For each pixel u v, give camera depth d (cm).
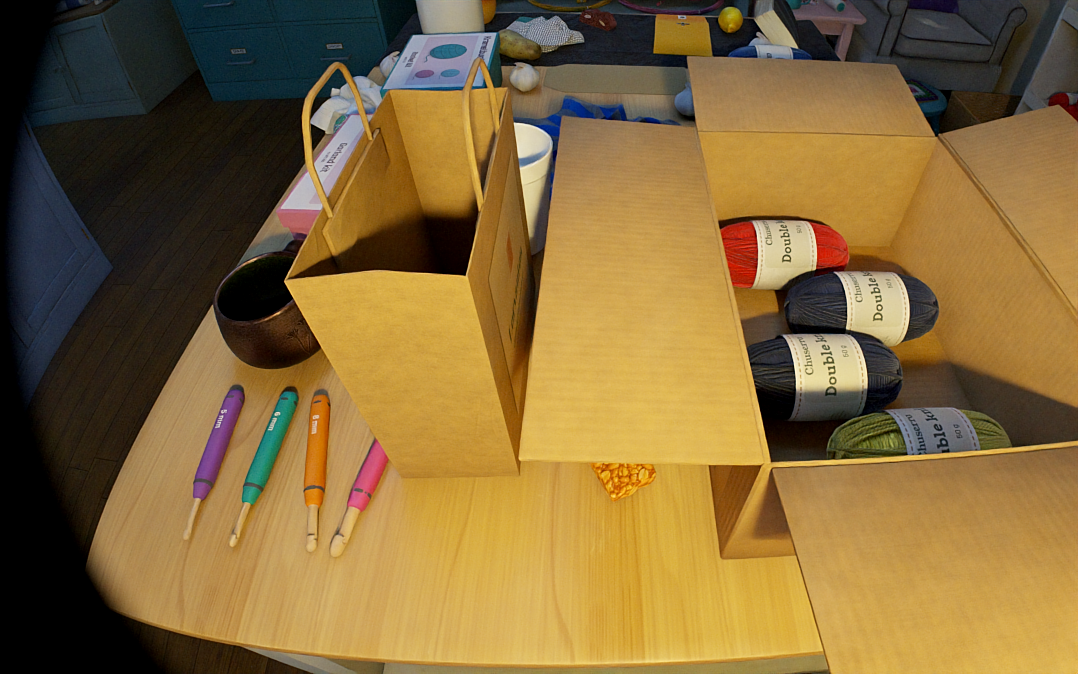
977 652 21.0
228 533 40.2
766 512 34.8
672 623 37.9
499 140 39.6
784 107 59.1
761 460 30.0
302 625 36.0
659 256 41.1
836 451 42.6
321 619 36.5
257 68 238.3
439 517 42.8
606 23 115.3
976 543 25.7
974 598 23.2
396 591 38.4
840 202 63.0
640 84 97.9
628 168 49.1
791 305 53.9
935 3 242.6
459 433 41.0
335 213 33.8
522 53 100.2
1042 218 45.7
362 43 234.2
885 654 21.2
